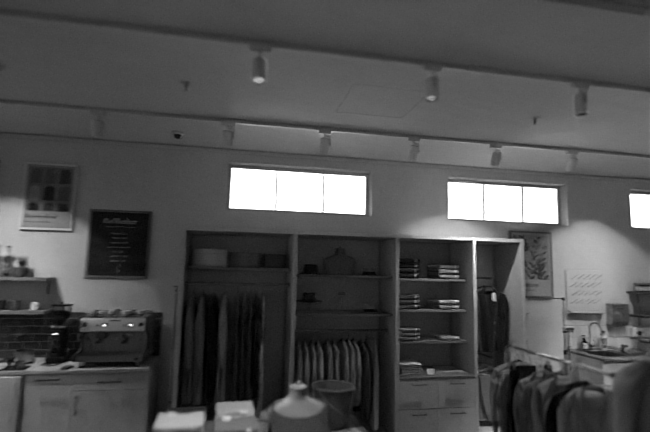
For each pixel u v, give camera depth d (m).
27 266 4.584
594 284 5.892
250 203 5.270
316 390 3.146
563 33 2.526
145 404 4.117
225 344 4.382
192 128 4.409
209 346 4.353
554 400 2.864
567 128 4.163
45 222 4.643
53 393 3.977
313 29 2.541
